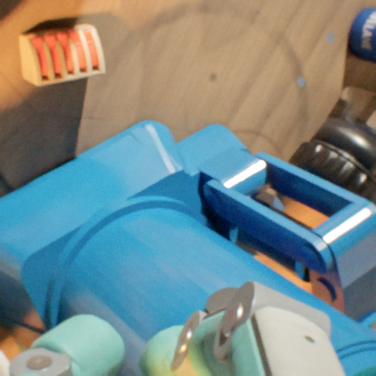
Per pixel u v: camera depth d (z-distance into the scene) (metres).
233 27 0.414
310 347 0.137
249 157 0.389
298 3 0.430
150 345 0.198
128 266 0.323
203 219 0.380
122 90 0.392
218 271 0.302
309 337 0.141
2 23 0.349
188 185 0.377
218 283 0.295
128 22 0.381
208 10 0.402
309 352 0.135
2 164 0.371
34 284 0.350
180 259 0.314
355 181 0.416
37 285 0.351
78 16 0.367
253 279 0.296
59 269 0.348
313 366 0.130
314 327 0.149
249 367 0.136
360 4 0.454
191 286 0.297
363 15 0.449
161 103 0.405
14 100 0.364
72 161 0.385
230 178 0.379
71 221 0.355
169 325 0.288
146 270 0.316
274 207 0.389
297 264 0.354
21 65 0.360
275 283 0.295
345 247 0.318
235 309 0.158
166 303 0.296
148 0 0.383
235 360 0.143
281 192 0.385
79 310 0.335
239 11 0.412
